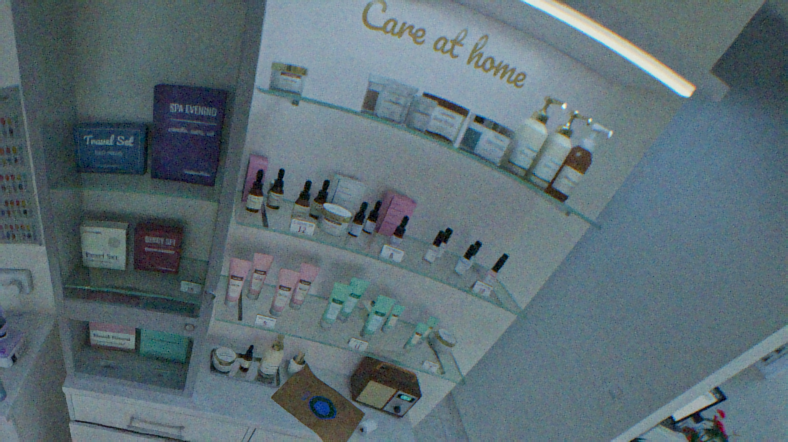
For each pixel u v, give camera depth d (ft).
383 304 2.360
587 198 1.190
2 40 1.697
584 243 2.891
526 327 4.451
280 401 3.423
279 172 1.975
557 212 1.407
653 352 1.978
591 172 1.052
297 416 3.321
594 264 2.774
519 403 4.647
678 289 1.540
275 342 3.290
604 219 2.428
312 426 3.249
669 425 2.399
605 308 2.688
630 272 2.180
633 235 2.019
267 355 3.384
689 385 1.519
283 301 2.638
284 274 2.473
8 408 3.377
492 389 5.433
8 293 3.813
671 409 1.810
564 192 1.091
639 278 2.057
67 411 5.385
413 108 1.133
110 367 3.710
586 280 2.976
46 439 4.672
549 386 3.916
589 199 1.185
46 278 3.694
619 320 2.467
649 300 1.958
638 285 2.089
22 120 2.253
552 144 0.955
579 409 3.261
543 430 4.014
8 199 2.925
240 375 3.624
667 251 1.590
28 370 3.642
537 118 0.913
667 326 1.750
